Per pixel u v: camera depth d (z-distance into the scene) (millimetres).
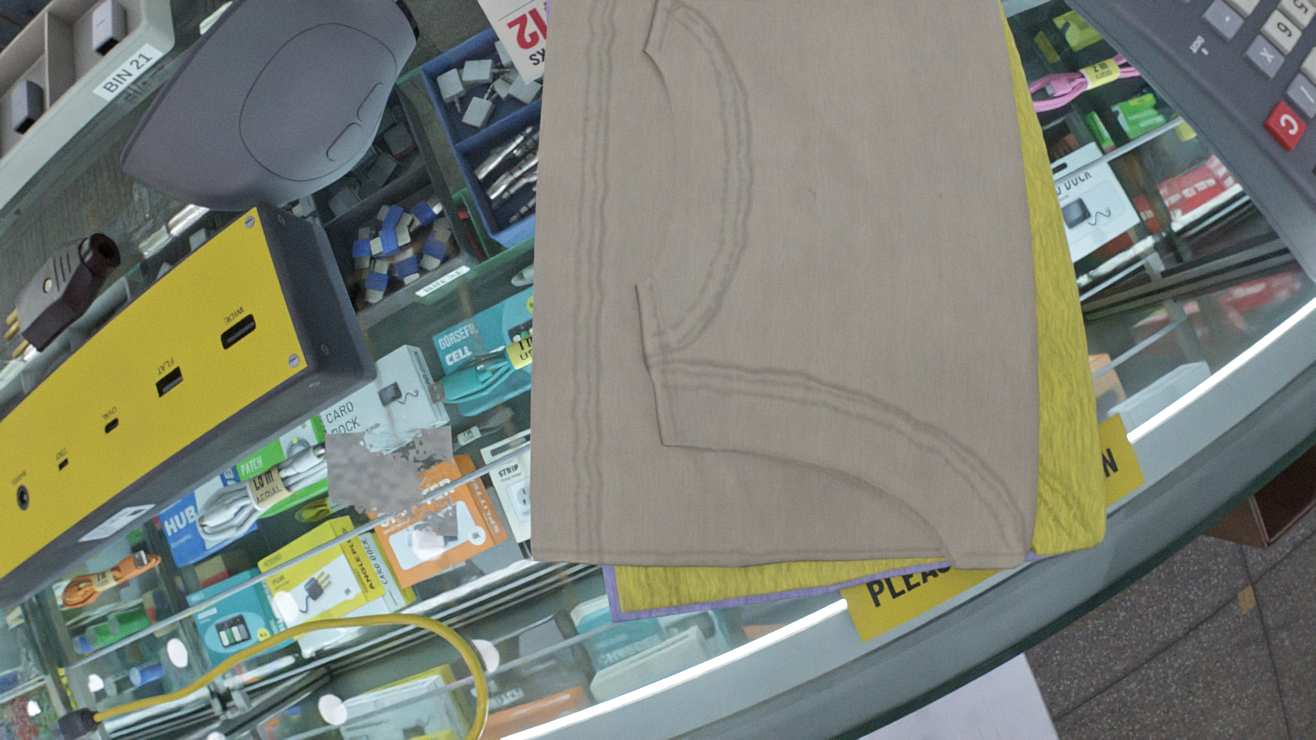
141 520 207
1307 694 916
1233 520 599
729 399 181
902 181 180
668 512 186
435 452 203
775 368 180
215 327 174
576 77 202
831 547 179
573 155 200
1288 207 160
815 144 184
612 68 199
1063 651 1015
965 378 173
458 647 193
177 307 177
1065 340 173
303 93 184
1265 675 939
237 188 183
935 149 180
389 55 196
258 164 183
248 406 171
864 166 182
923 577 181
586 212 198
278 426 194
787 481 180
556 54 203
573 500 192
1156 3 170
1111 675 995
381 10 194
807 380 179
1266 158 157
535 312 201
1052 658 1017
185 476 189
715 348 183
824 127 184
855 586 184
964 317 175
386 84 200
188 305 176
